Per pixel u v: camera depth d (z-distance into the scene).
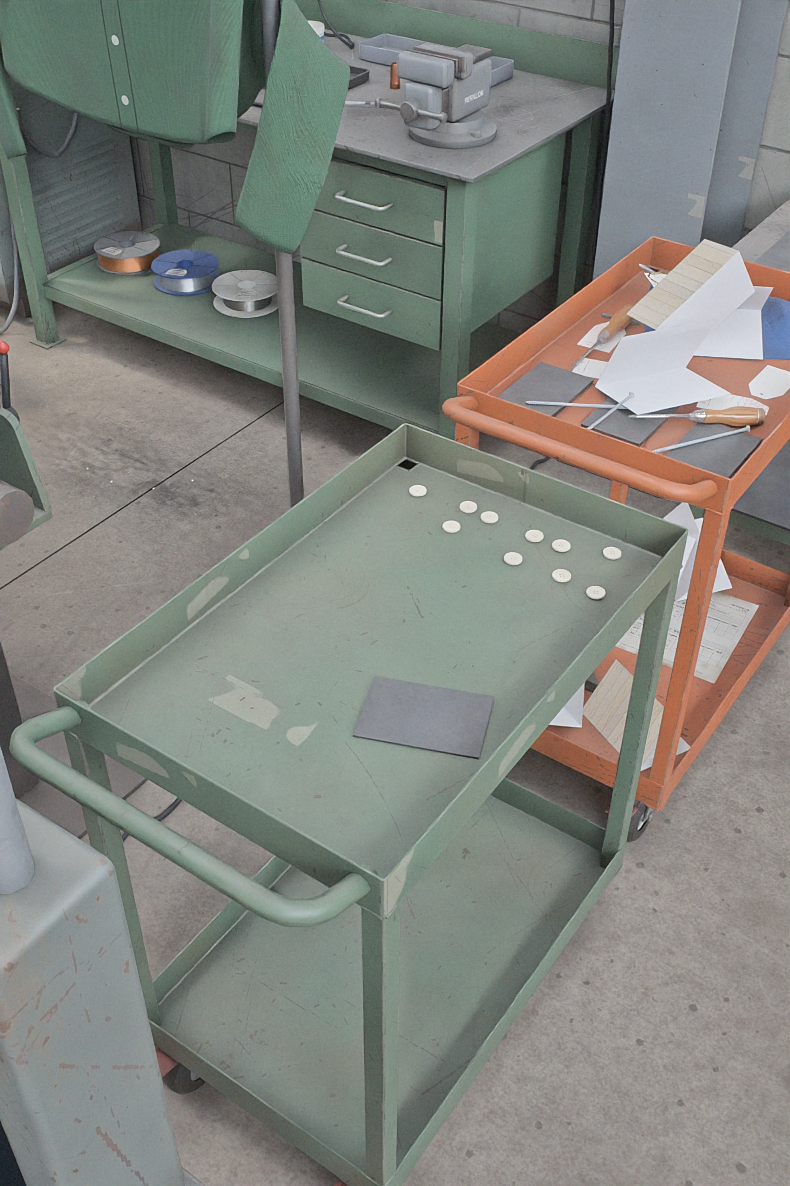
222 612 1.562
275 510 3.106
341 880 1.175
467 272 2.721
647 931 2.140
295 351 2.145
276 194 1.904
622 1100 1.900
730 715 2.555
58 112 3.711
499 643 1.522
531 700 1.444
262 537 1.603
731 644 2.488
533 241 3.052
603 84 2.976
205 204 4.019
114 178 3.990
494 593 1.598
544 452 1.737
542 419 1.839
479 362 3.304
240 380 3.614
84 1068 0.690
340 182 2.775
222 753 1.373
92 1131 0.725
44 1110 0.671
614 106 2.707
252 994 1.857
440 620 1.555
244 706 1.431
